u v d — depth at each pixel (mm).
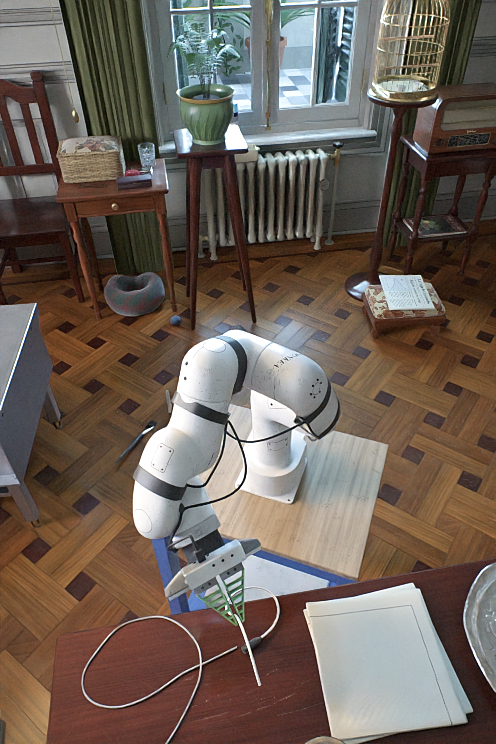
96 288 3087
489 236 3455
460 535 1890
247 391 2442
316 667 880
